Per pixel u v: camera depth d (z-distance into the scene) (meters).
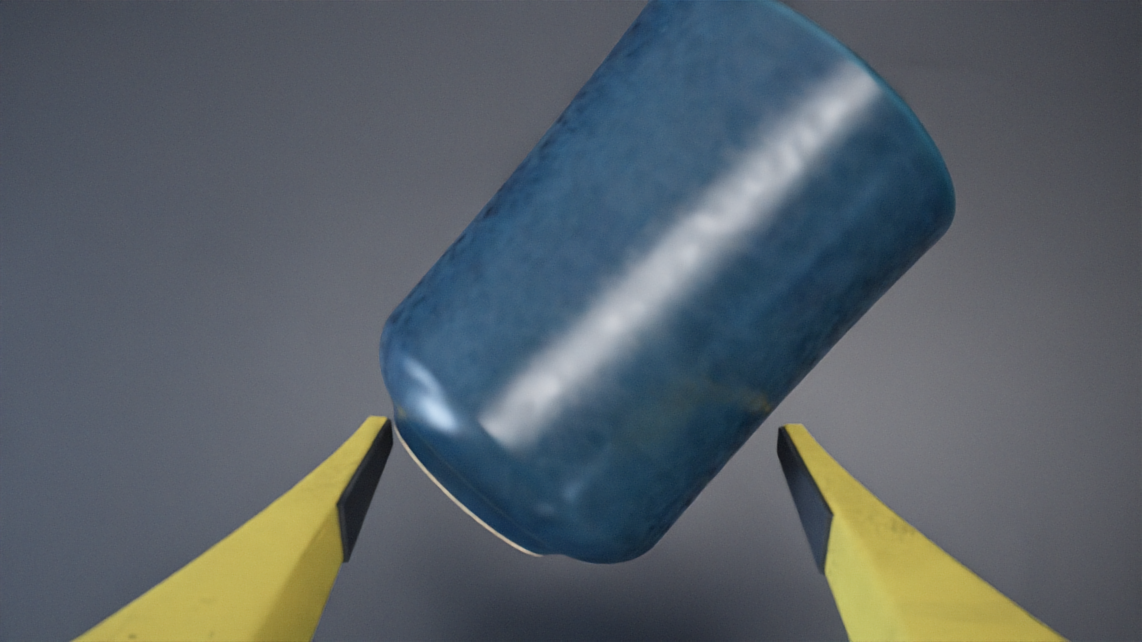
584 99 0.157
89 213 0.225
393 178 0.220
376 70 0.224
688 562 0.203
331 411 0.214
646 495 0.144
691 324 0.137
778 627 0.199
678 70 0.143
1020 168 0.208
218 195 0.223
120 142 0.227
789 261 0.138
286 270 0.219
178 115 0.227
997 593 0.111
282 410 0.215
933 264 0.207
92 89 0.229
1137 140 0.207
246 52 0.227
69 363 0.220
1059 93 0.210
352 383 0.214
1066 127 0.209
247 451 0.214
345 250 0.218
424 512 0.209
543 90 0.220
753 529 0.202
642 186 0.139
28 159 0.228
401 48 0.224
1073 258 0.205
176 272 0.221
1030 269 0.205
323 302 0.217
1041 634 0.102
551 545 0.148
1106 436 0.199
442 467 0.149
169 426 0.216
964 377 0.203
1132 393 0.200
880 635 0.110
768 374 0.147
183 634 0.101
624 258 0.137
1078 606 0.195
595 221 0.140
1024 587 0.196
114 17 0.231
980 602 0.108
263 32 0.228
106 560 0.213
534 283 0.140
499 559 0.206
